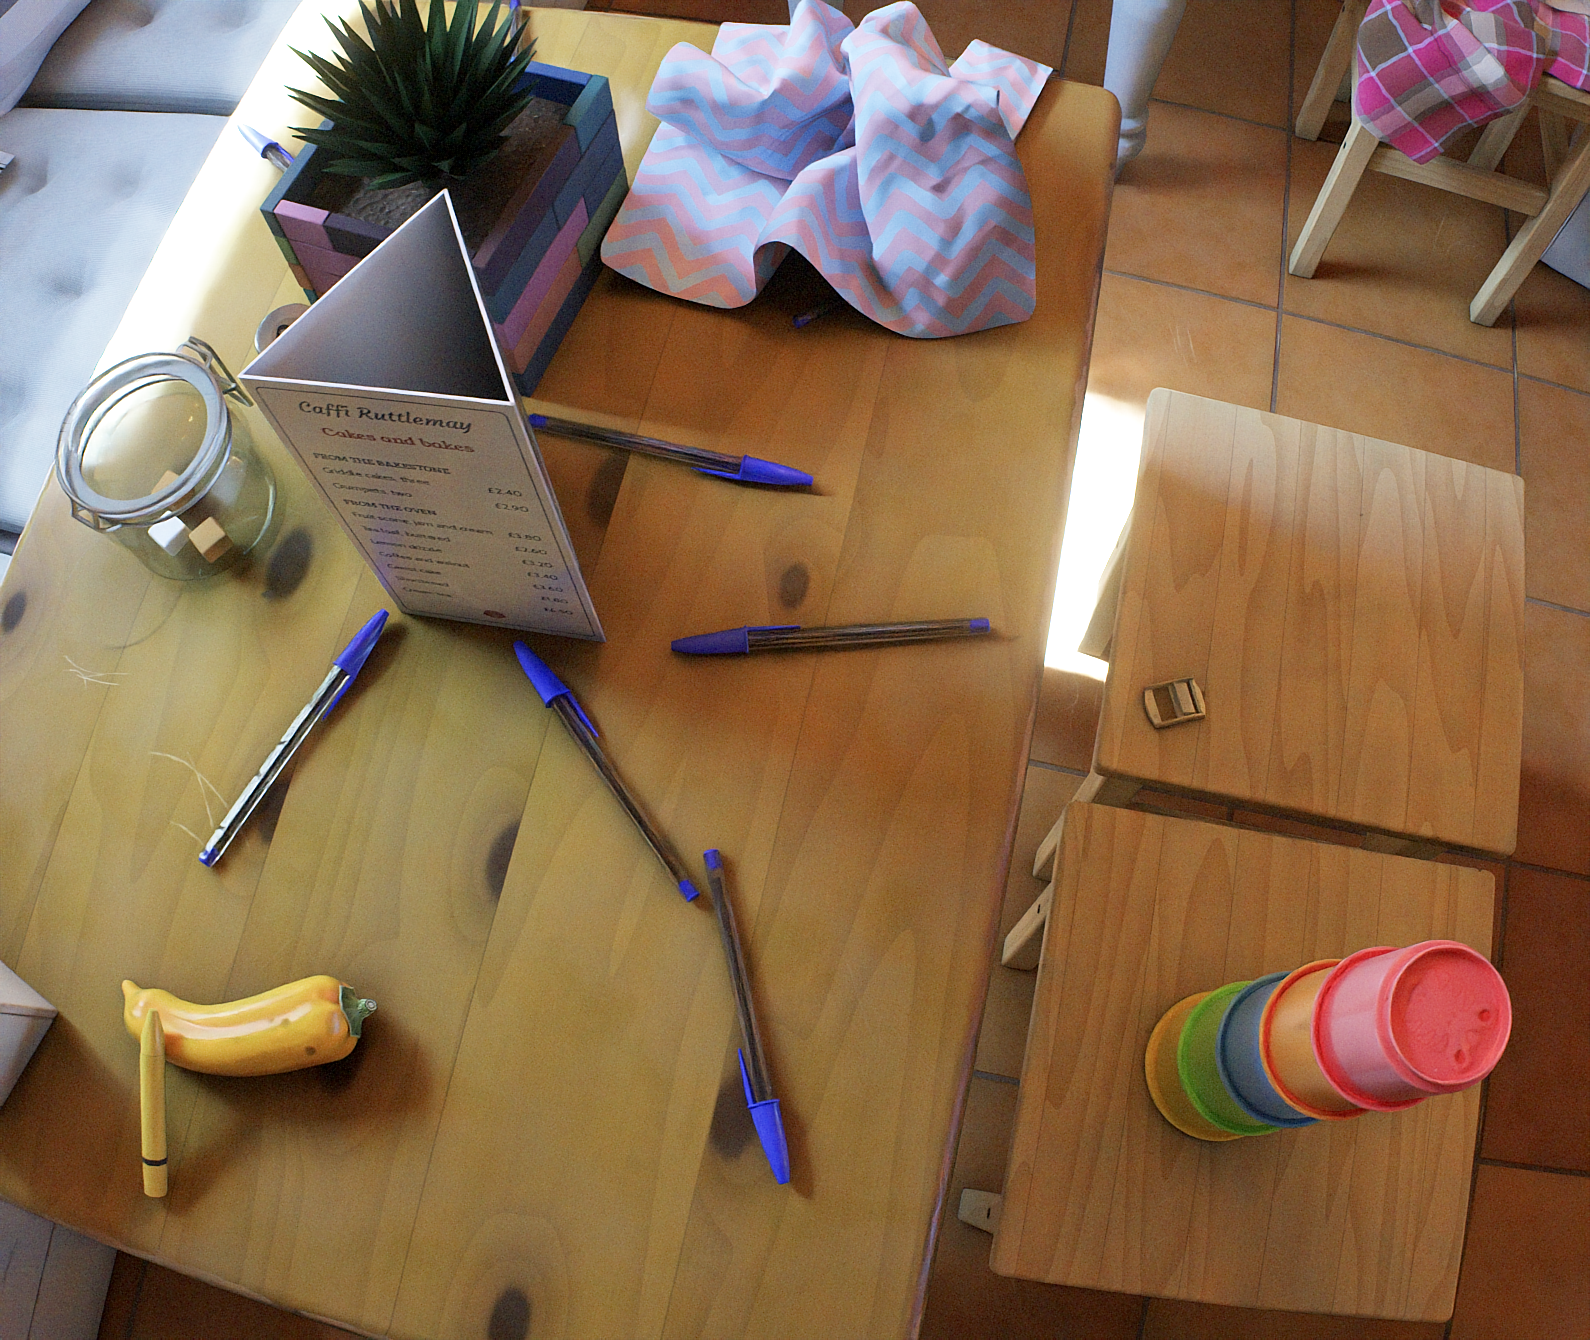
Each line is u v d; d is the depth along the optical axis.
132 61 1.099
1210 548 0.991
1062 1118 0.844
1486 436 1.552
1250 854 0.907
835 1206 0.538
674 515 0.652
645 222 0.691
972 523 0.651
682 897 0.585
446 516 0.521
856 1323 0.520
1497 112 1.231
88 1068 0.552
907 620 0.632
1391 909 0.893
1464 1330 1.182
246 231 0.719
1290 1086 0.644
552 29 0.775
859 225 0.688
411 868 0.588
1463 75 1.193
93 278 1.005
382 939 0.577
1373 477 1.016
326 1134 0.545
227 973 0.569
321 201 0.613
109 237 1.013
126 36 1.113
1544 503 1.520
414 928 0.579
